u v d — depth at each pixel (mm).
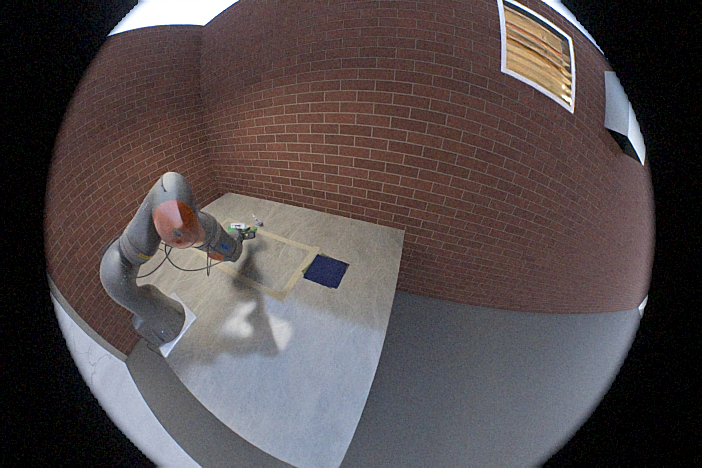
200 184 1606
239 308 641
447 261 1379
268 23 690
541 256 988
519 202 896
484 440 413
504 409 585
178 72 785
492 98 652
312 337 584
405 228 1348
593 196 497
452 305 1607
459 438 523
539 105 509
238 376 410
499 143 778
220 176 1742
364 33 670
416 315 1544
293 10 611
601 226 503
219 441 407
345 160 1205
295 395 399
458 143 890
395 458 496
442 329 1397
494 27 355
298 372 468
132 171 756
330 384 444
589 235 628
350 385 444
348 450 578
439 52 619
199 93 1156
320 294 748
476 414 658
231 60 920
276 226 1138
